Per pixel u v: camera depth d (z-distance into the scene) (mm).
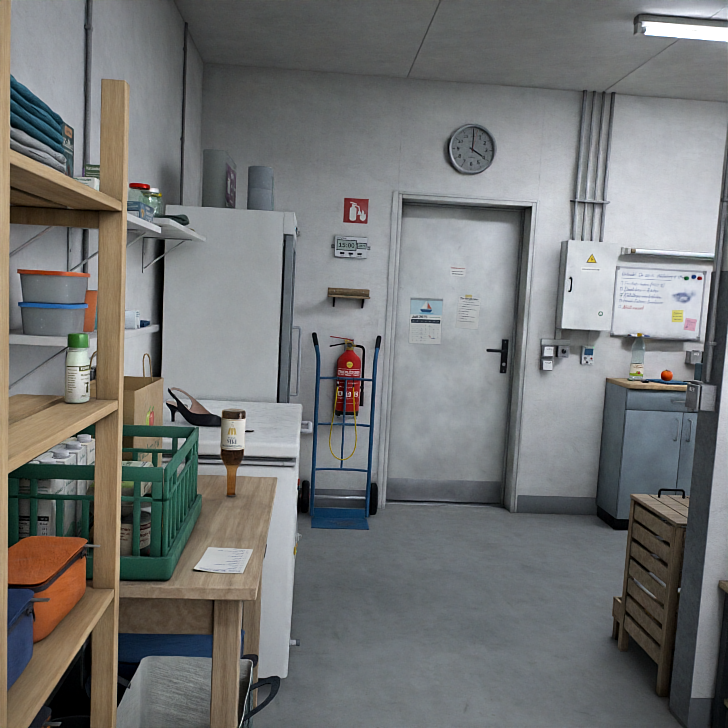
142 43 2872
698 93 4428
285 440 2457
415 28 3607
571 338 4666
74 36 2087
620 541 4285
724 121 4597
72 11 2062
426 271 4737
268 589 2445
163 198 3396
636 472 4434
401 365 4787
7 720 893
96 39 2290
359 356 4581
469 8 3326
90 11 2168
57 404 1186
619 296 4651
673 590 2541
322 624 3005
